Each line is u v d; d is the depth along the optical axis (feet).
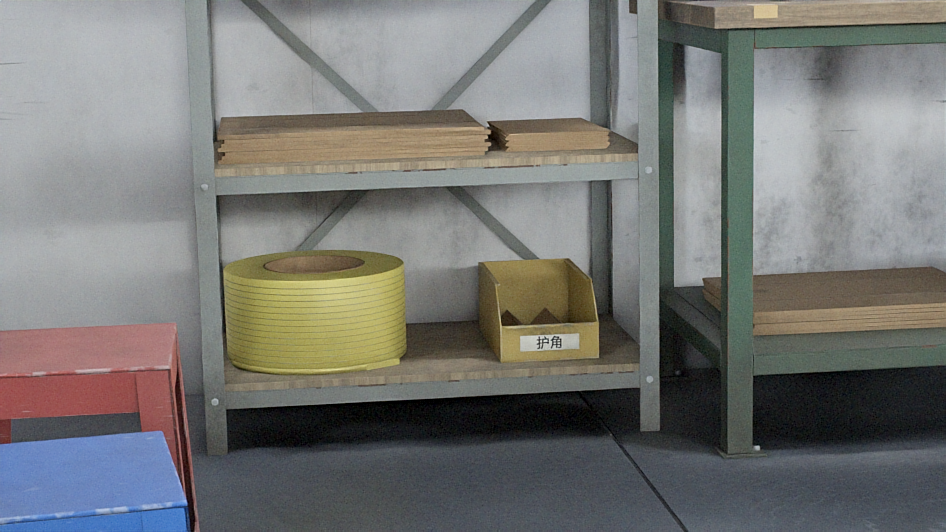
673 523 10.335
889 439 11.927
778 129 13.744
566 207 13.643
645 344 12.149
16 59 12.962
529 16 13.328
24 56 12.965
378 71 13.296
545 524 10.368
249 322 12.145
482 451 11.863
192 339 13.461
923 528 10.152
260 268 12.450
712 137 13.691
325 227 13.406
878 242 13.995
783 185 13.824
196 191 11.605
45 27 12.949
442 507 10.719
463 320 13.693
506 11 13.337
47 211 13.171
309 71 13.234
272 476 11.416
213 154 11.579
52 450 6.585
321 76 13.250
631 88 13.551
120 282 13.324
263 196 13.347
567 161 11.881
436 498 10.893
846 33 11.216
